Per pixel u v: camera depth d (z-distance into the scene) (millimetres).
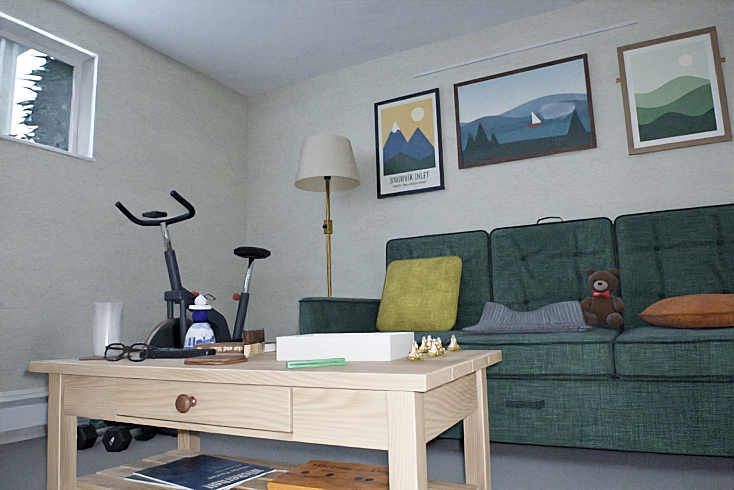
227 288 3427
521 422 1752
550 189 2687
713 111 2345
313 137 2953
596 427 1638
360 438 816
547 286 2429
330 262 2981
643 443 1569
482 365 1020
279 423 882
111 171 2735
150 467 1283
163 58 3106
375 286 3122
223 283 3399
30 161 2356
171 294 2622
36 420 2208
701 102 2372
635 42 2551
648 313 1905
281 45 3073
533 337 1784
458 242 2678
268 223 3563
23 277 2287
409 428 771
